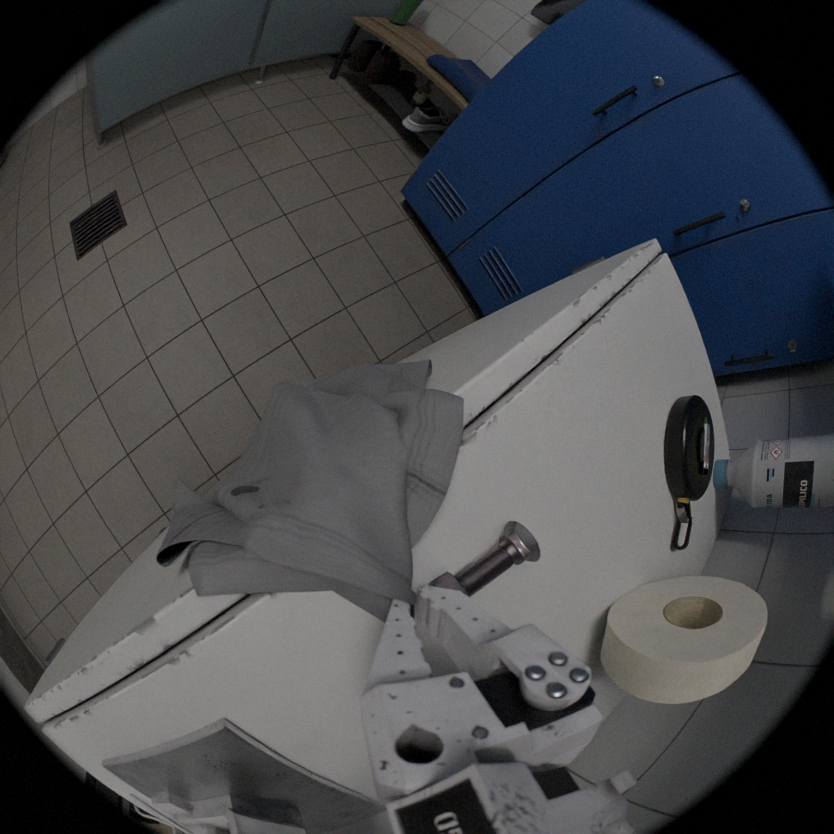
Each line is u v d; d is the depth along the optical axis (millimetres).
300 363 1037
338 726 146
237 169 965
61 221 674
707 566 342
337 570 142
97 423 777
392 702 78
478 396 194
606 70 355
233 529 160
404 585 150
